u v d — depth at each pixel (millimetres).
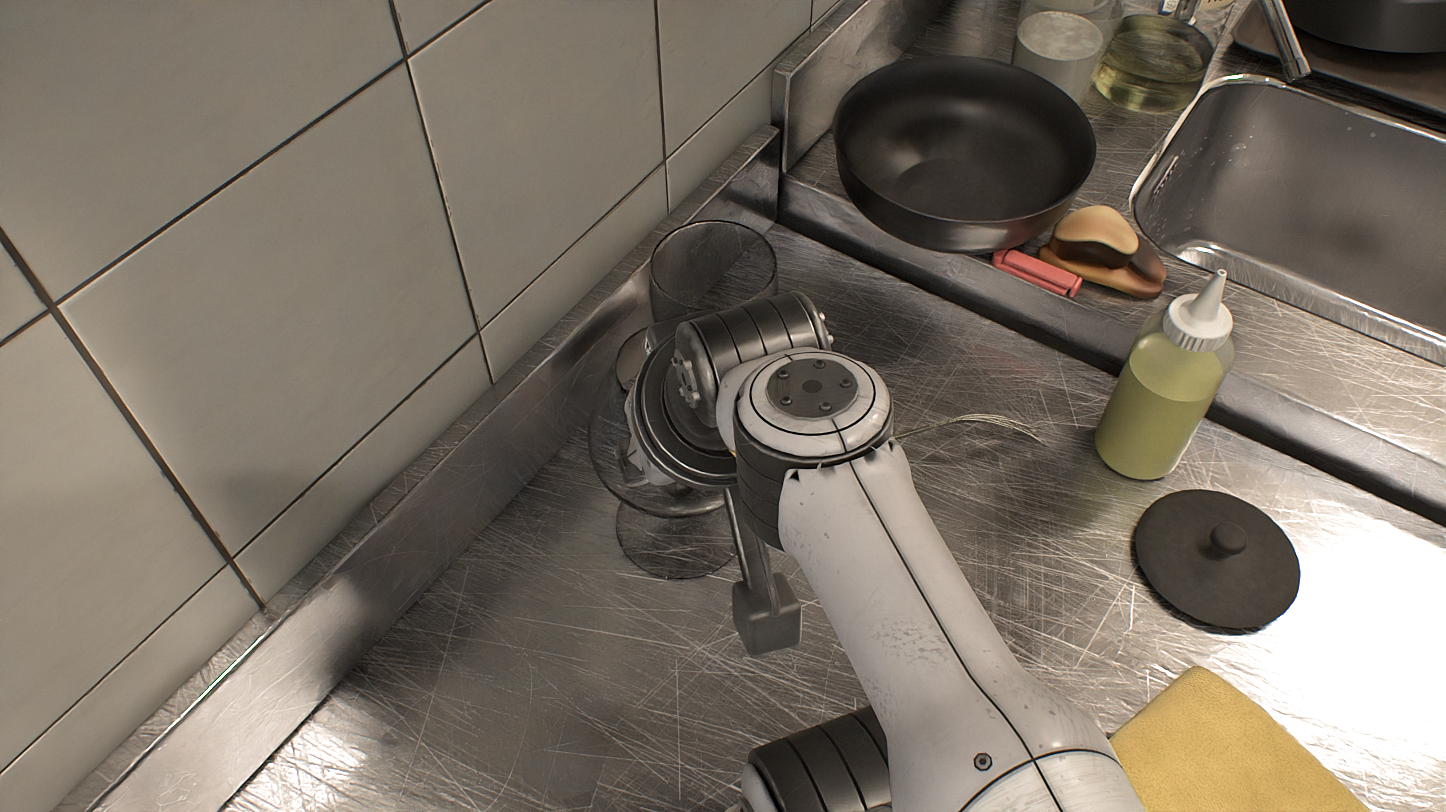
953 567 303
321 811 664
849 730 444
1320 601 744
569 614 743
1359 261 1083
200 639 611
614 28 678
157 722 595
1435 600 744
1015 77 926
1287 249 1118
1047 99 915
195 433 539
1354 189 1041
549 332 763
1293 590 741
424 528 714
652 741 689
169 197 466
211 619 611
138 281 472
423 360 667
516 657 724
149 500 534
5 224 412
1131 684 709
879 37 980
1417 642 725
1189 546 758
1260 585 741
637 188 787
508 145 642
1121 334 845
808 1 879
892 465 322
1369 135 1003
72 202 431
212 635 618
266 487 600
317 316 573
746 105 870
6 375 441
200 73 452
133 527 533
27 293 432
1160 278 850
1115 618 738
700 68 786
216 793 653
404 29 534
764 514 342
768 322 371
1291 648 723
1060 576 757
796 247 954
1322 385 799
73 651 536
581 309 776
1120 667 716
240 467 576
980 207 914
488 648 728
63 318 452
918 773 265
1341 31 1006
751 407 329
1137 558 765
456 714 701
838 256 947
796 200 954
